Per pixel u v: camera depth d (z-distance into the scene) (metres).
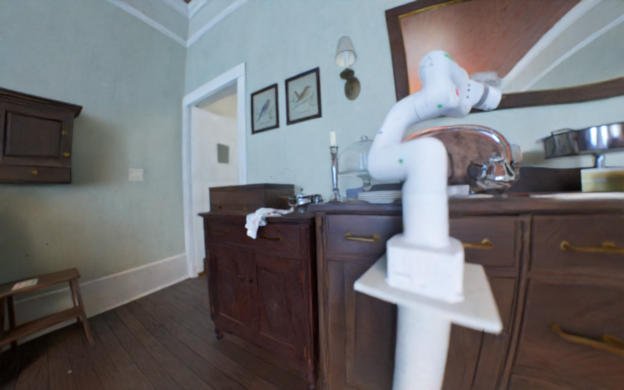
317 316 0.757
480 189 0.698
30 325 0.710
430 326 0.277
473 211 0.383
